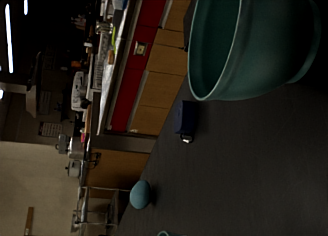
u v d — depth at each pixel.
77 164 5.577
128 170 5.008
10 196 5.412
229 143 0.639
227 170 0.634
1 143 5.809
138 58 2.597
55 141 10.655
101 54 5.667
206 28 0.526
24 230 5.208
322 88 0.417
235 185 0.598
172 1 2.238
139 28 2.393
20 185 5.527
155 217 1.066
